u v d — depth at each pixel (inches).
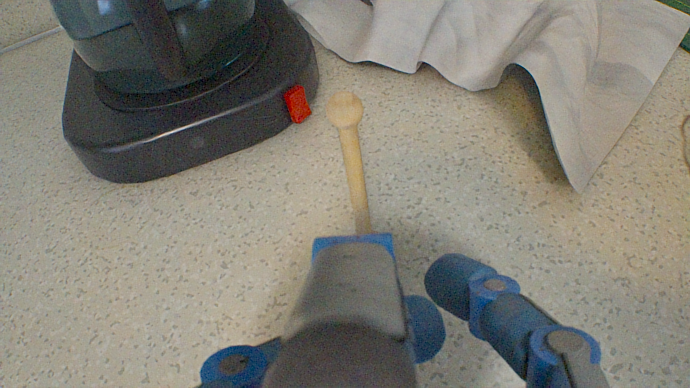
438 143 11.05
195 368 7.79
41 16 17.88
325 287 2.60
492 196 9.77
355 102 5.48
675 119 10.87
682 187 9.39
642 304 7.72
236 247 9.52
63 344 8.30
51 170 11.95
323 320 2.19
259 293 8.72
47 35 18.42
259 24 13.01
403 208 9.79
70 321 8.64
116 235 10.08
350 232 9.50
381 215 9.72
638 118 11.01
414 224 9.47
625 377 6.91
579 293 8.03
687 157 9.96
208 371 4.23
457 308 5.64
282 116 11.49
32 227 10.53
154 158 10.54
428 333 4.85
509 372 7.23
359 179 6.51
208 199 10.55
